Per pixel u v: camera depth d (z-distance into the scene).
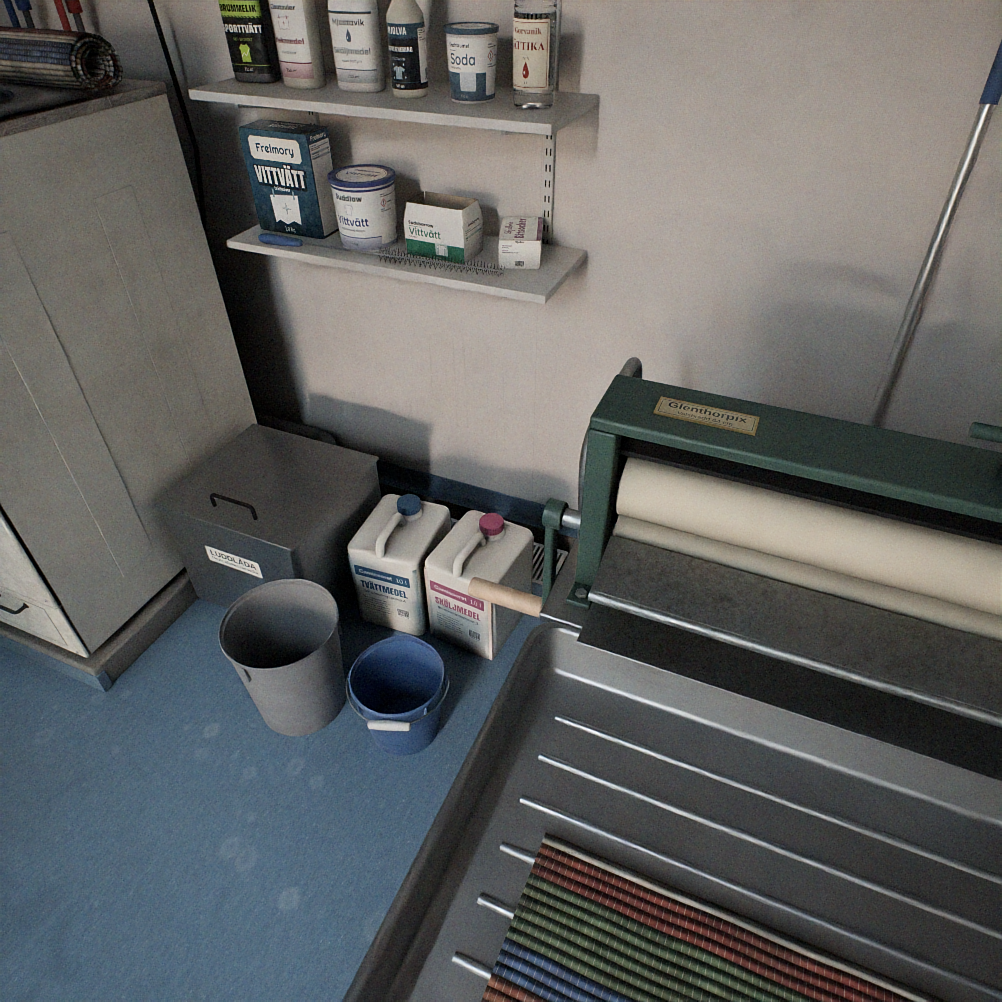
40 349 1.369
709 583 0.707
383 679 1.645
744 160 1.378
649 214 1.511
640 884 0.628
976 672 0.629
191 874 1.398
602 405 0.680
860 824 0.674
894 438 0.636
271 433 1.912
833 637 0.662
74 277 1.397
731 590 0.700
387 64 1.541
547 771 0.720
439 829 0.603
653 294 1.615
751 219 1.437
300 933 1.317
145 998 1.240
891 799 0.696
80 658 1.701
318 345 2.128
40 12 1.813
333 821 1.477
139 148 1.456
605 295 1.663
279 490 1.727
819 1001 0.561
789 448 0.625
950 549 0.627
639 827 0.676
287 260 1.979
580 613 0.785
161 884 1.384
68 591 1.573
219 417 1.873
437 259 1.559
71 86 1.377
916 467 0.603
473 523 1.780
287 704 1.527
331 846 1.438
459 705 1.688
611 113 1.422
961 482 0.587
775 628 0.673
